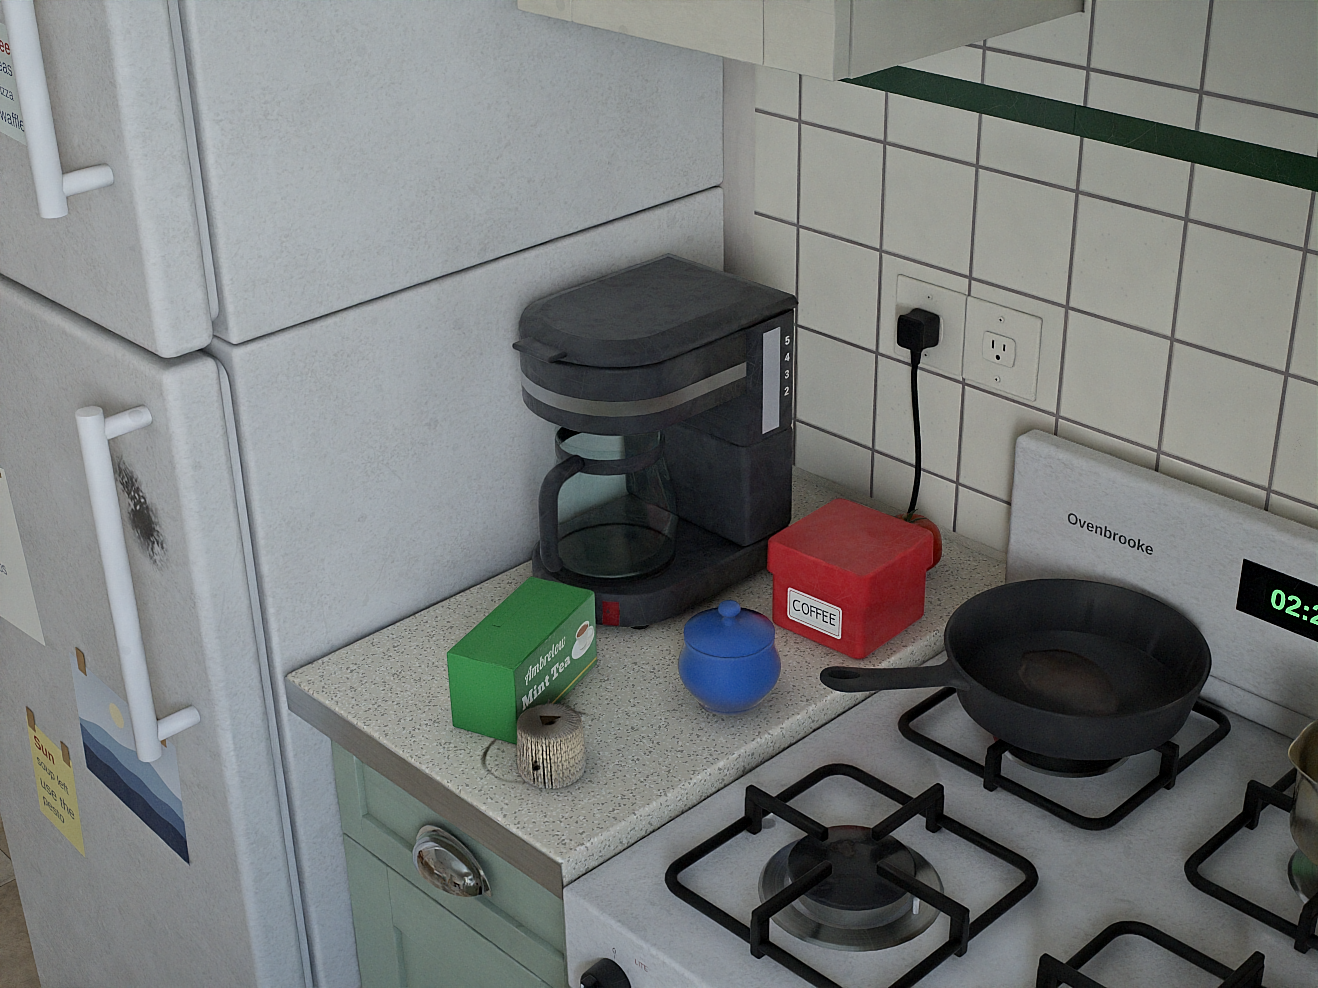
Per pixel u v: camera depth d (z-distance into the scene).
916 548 1.640
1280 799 1.416
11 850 2.208
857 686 1.457
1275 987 1.289
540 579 1.624
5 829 2.197
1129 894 1.381
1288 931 1.321
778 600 1.675
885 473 1.873
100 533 1.519
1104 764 1.523
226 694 1.617
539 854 1.412
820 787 1.507
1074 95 1.557
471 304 1.674
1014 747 1.546
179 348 1.468
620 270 1.732
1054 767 1.520
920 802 1.419
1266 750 1.542
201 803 1.718
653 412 1.585
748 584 1.760
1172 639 1.567
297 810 1.725
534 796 1.467
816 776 1.495
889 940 1.336
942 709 1.605
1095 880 1.396
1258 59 1.424
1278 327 1.491
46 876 2.142
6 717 2.051
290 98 1.466
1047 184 1.608
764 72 1.807
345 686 1.613
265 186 1.476
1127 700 1.527
